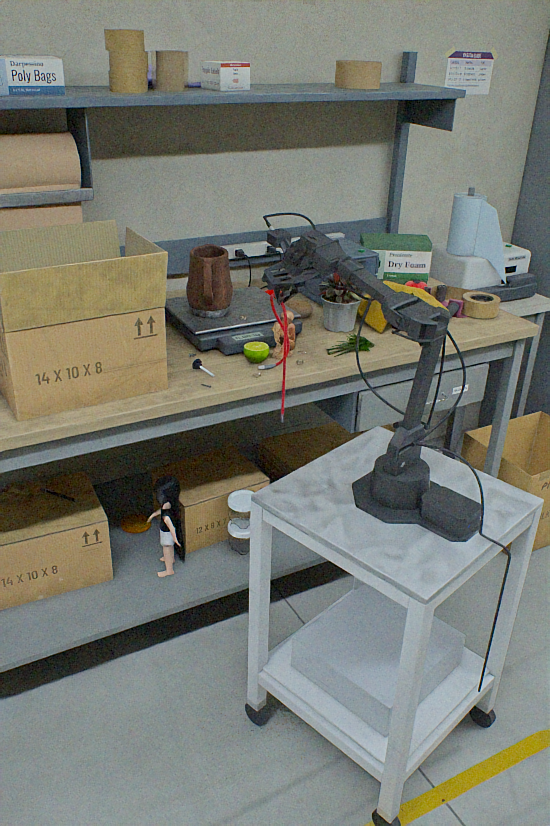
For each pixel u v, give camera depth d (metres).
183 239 2.379
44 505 2.116
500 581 2.576
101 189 2.223
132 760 1.917
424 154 2.733
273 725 2.025
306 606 2.439
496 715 2.075
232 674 2.178
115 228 1.868
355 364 1.973
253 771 1.899
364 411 2.086
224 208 2.443
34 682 2.131
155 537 2.352
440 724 1.794
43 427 1.623
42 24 1.962
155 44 2.119
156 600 2.099
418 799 1.843
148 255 1.602
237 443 2.902
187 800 1.824
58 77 1.790
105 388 1.719
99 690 2.112
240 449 2.846
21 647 1.930
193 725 2.017
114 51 1.866
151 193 2.302
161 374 1.780
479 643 2.315
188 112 2.249
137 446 2.684
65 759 1.914
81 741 1.963
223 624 2.356
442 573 1.456
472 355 2.222
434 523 1.579
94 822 1.768
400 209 2.716
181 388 1.812
